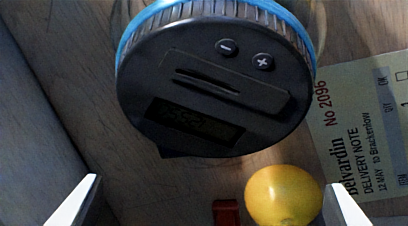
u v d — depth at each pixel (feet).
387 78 1.772
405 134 1.925
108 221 2.232
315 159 2.027
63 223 0.507
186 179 2.125
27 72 1.800
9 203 1.572
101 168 2.103
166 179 2.129
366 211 2.204
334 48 1.711
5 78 1.664
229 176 2.104
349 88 1.804
